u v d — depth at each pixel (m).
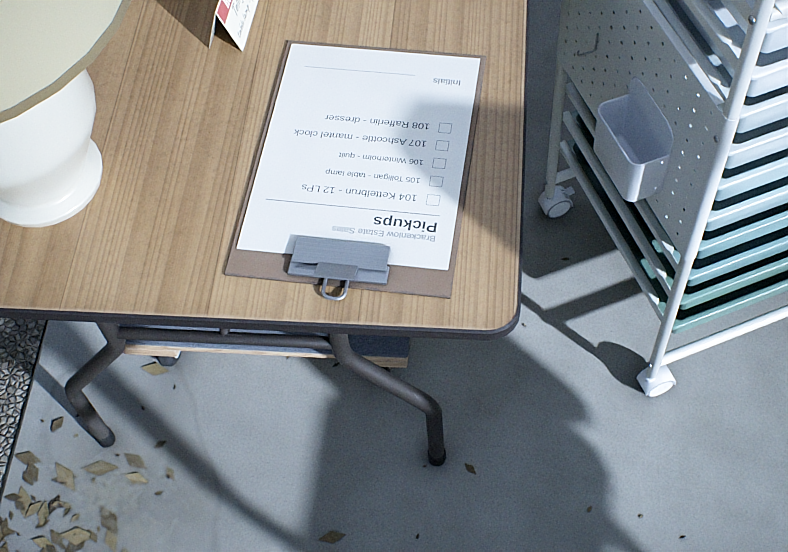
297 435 1.839
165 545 1.752
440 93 1.239
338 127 1.221
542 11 2.303
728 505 1.746
